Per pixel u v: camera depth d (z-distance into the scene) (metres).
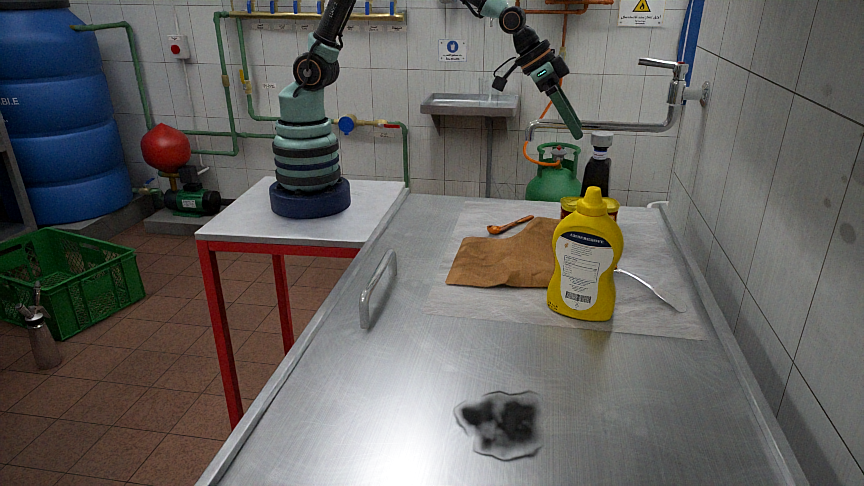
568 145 2.945
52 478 1.716
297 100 1.168
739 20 1.045
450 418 0.650
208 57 3.225
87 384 2.107
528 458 0.597
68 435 1.875
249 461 0.593
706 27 1.259
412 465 0.588
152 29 3.216
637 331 0.809
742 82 1.004
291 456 0.599
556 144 2.967
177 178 3.577
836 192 0.663
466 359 0.750
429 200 1.283
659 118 2.936
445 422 0.645
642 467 0.586
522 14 1.030
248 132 3.367
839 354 0.632
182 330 2.425
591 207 0.771
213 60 3.227
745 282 0.920
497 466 0.587
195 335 2.391
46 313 2.177
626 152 3.033
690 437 0.624
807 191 0.734
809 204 0.726
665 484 0.567
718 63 1.151
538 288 0.920
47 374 2.161
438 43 2.969
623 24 2.784
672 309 0.862
